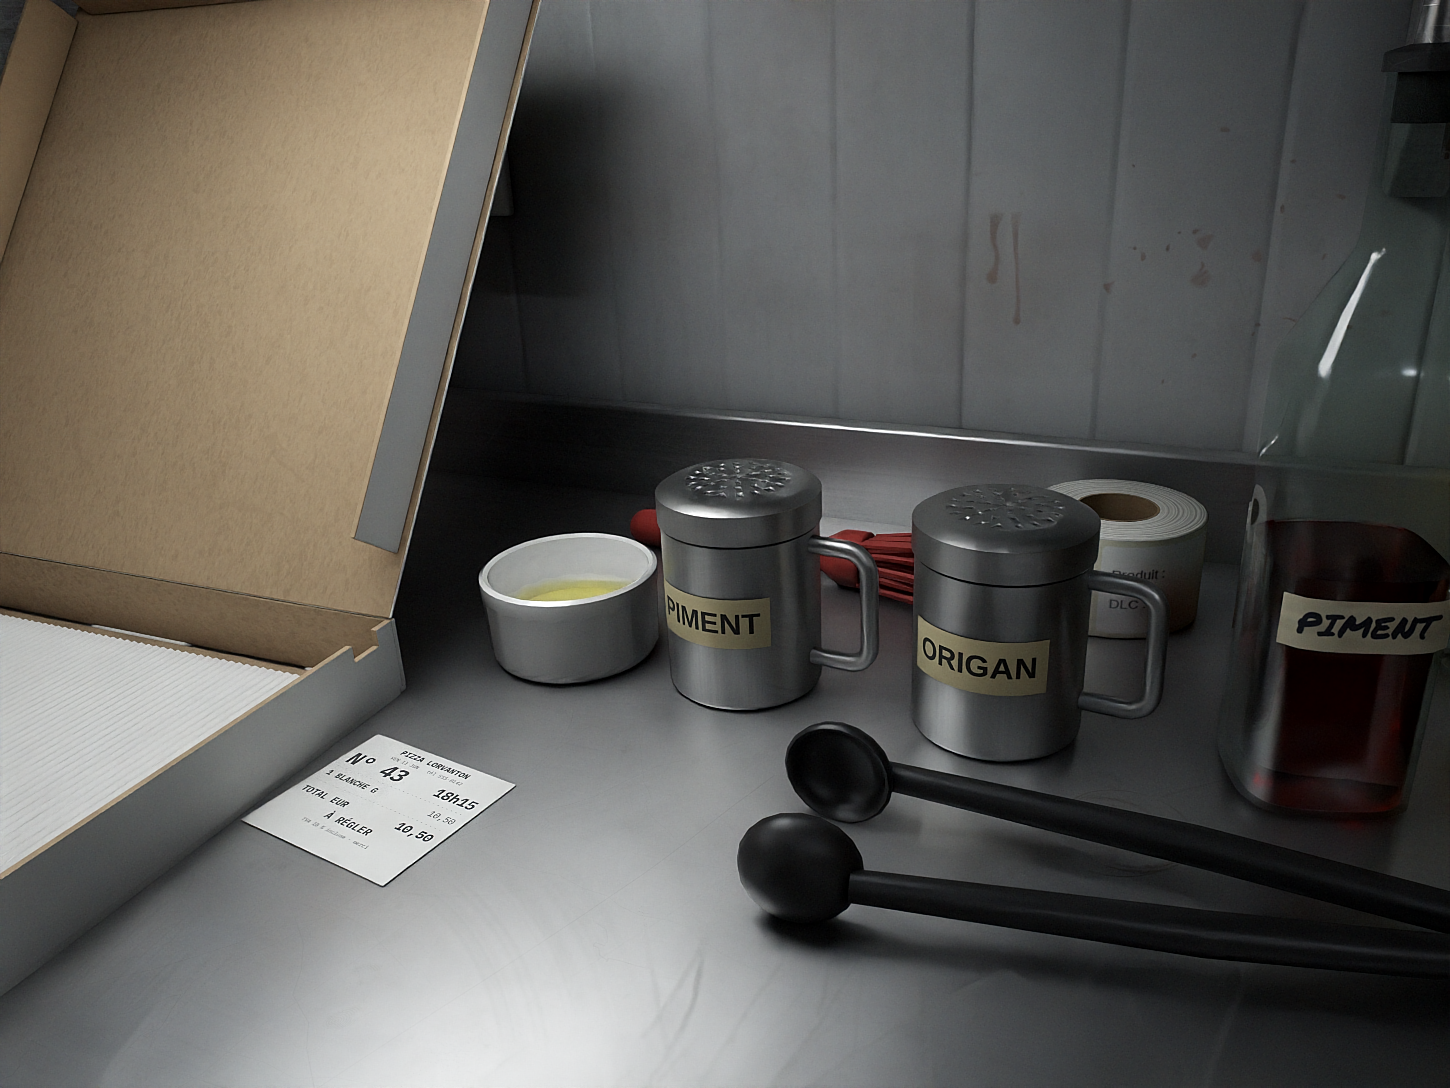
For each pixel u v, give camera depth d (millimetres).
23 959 365
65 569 595
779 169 661
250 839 429
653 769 460
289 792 455
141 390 602
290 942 376
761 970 355
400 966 364
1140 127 576
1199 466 605
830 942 365
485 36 534
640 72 674
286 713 460
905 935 367
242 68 631
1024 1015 334
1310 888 356
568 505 748
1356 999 334
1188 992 339
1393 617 375
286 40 623
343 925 383
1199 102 561
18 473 620
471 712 508
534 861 410
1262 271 578
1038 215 612
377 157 580
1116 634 543
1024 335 639
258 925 385
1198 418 617
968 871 394
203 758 423
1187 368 610
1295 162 554
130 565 576
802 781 428
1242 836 405
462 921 382
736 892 389
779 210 670
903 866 398
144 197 635
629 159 697
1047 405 648
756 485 481
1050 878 389
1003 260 628
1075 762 452
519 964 362
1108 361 625
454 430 805
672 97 671
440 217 519
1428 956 324
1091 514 441
